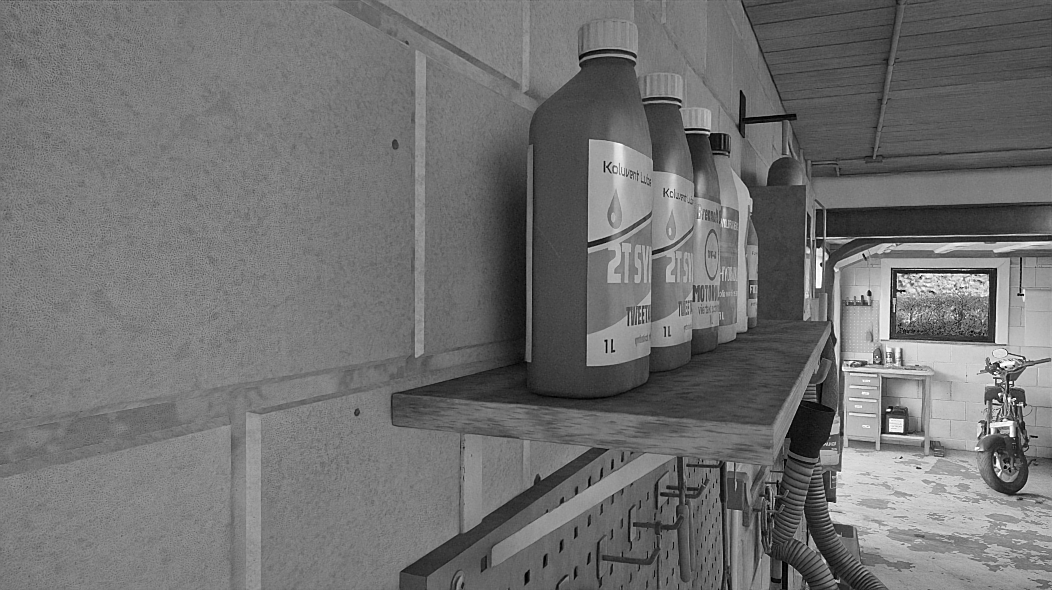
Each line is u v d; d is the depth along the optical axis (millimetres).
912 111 2832
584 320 421
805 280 1417
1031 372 7815
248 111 336
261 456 348
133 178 283
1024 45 2040
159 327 295
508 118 585
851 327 8491
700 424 366
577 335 422
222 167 323
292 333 364
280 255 356
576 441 394
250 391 347
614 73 461
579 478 696
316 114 378
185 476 308
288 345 362
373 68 422
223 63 322
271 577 355
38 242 251
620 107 436
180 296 304
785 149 1733
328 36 386
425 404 432
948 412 8135
